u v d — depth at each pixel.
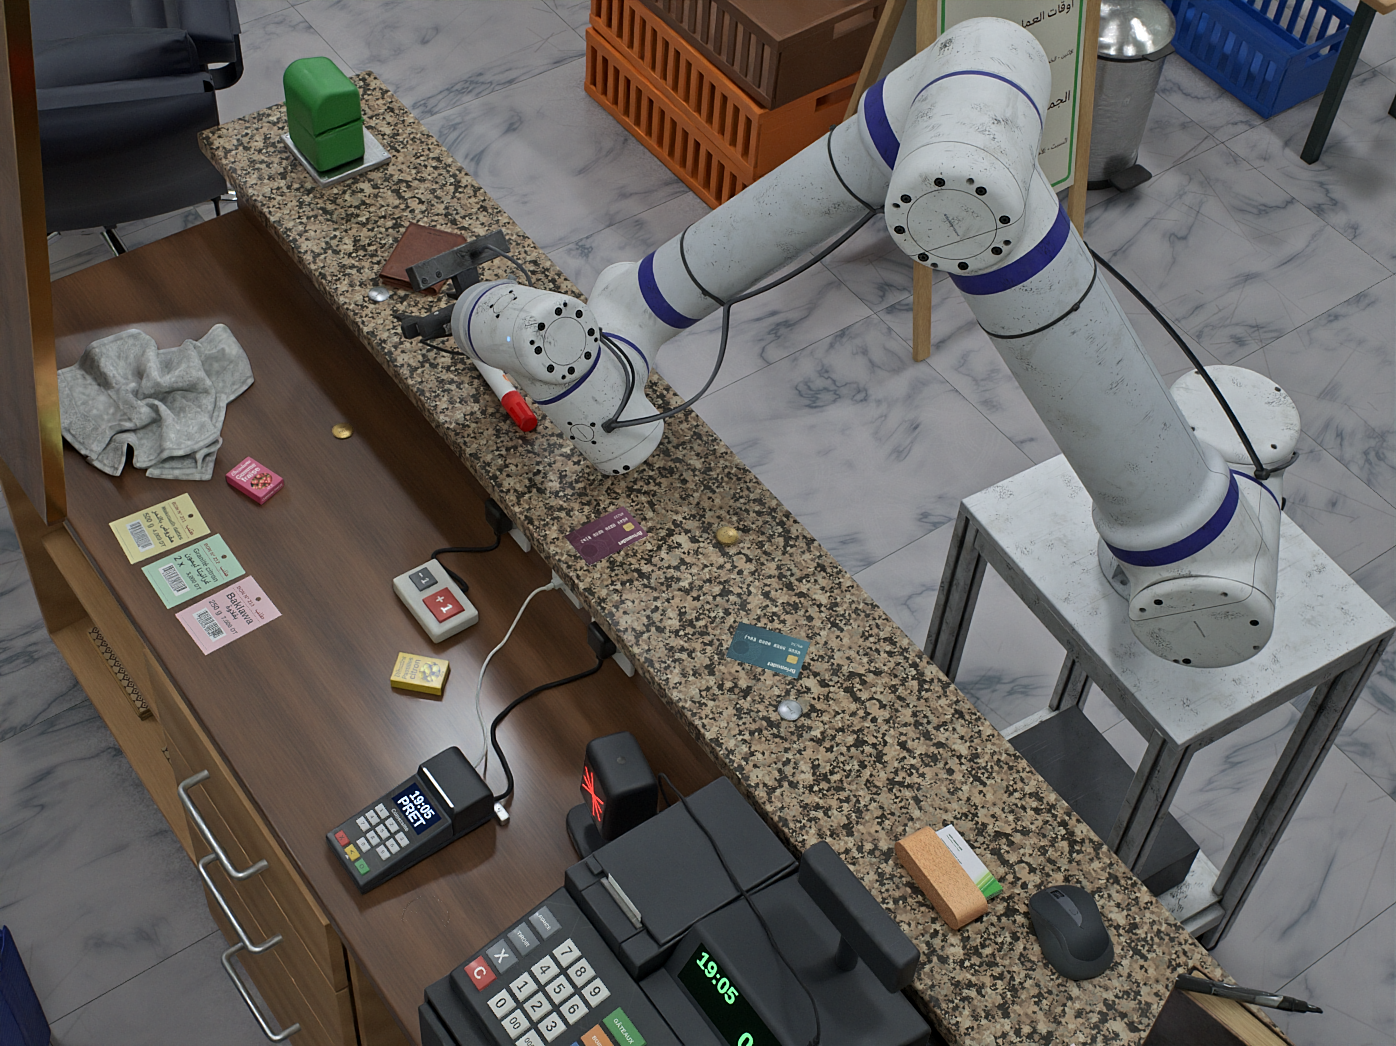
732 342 3.919
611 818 2.157
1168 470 2.099
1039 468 2.615
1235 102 4.498
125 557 2.487
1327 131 4.309
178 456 2.587
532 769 2.319
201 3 3.497
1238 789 3.307
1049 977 2.017
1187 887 3.011
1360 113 4.495
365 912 2.189
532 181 4.195
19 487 3.000
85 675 3.212
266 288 2.808
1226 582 2.155
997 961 2.025
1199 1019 1.854
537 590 2.401
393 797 2.235
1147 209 4.244
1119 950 2.041
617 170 4.233
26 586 3.442
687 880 2.004
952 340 3.956
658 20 4.020
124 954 3.009
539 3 4.596
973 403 3.847
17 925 3.031
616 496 2.398
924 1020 1.938
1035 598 2.507
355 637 2.427
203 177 3.299
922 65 2.005
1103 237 4.178
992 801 2.148
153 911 3.058
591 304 2.366
